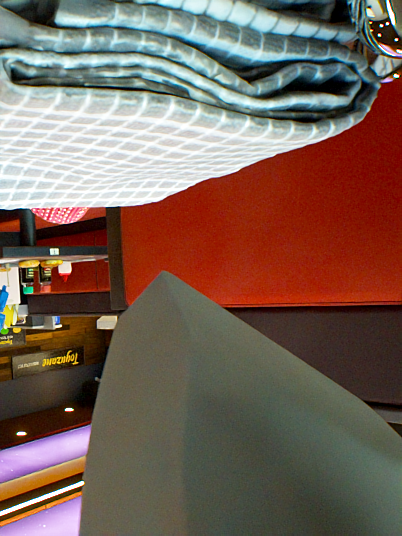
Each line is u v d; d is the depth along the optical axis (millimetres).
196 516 53
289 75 216
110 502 63
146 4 195
